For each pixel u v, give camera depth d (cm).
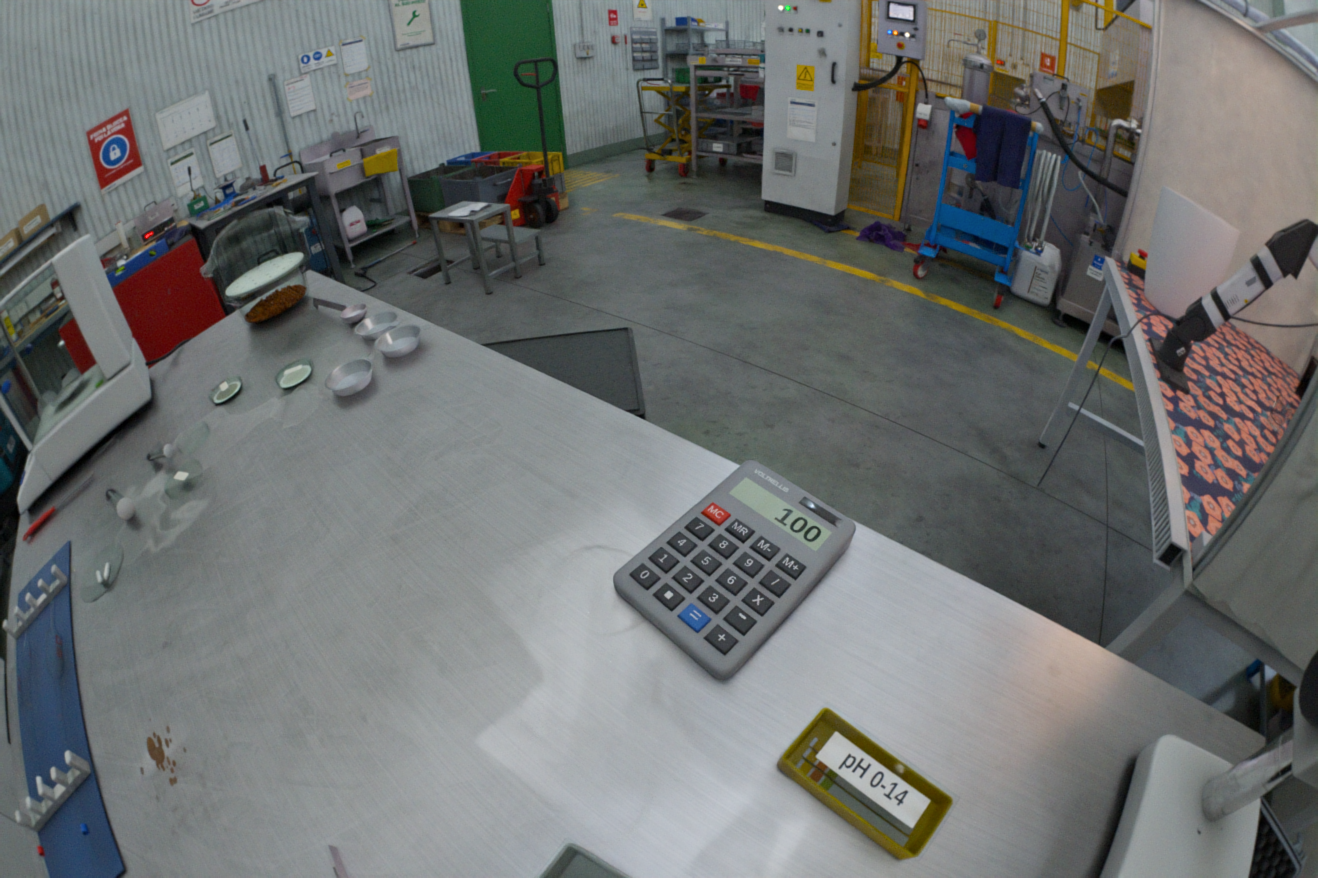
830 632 29.8
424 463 43.2
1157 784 14.8
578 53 430.2
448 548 36.2
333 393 52.8
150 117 179.4
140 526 38.3
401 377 53.8
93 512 40.0
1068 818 17.7
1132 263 96.2
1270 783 7.2
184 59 176.0
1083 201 217.5
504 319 242.8
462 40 338.5
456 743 25.6
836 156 292.4
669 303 244.3
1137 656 41.9
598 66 463.7
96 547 35.9
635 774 24.3
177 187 222.8
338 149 281.2
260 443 47.1
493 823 22.2
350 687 27.9
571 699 27.7
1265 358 68.5
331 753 24.4
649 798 23.2
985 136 185.4
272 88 243.2
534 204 332.9
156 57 157.1
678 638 29.3
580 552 35.6
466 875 19.9
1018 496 142.7
